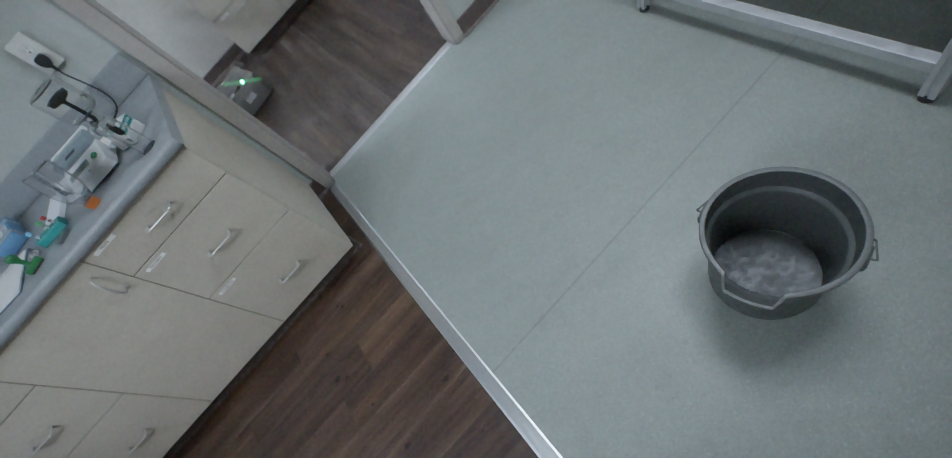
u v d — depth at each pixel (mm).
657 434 1133
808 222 1069
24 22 1298
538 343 1385
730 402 1088
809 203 1010
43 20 1319
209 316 1591
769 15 1331
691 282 1247
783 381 1056
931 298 993
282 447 1697
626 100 1615
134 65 1495
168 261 1384
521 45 2019
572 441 1221
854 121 1222
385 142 2199
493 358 1436
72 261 1197
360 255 1942
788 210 1084
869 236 849
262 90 2993
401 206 1948
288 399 1787
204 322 1592
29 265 1224
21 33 1294
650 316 1261
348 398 1646
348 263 1957
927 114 1147
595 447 1187
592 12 1891
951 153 1088
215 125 1718
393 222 1929
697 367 1153
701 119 1442
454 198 1817
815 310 1085
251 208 1456
